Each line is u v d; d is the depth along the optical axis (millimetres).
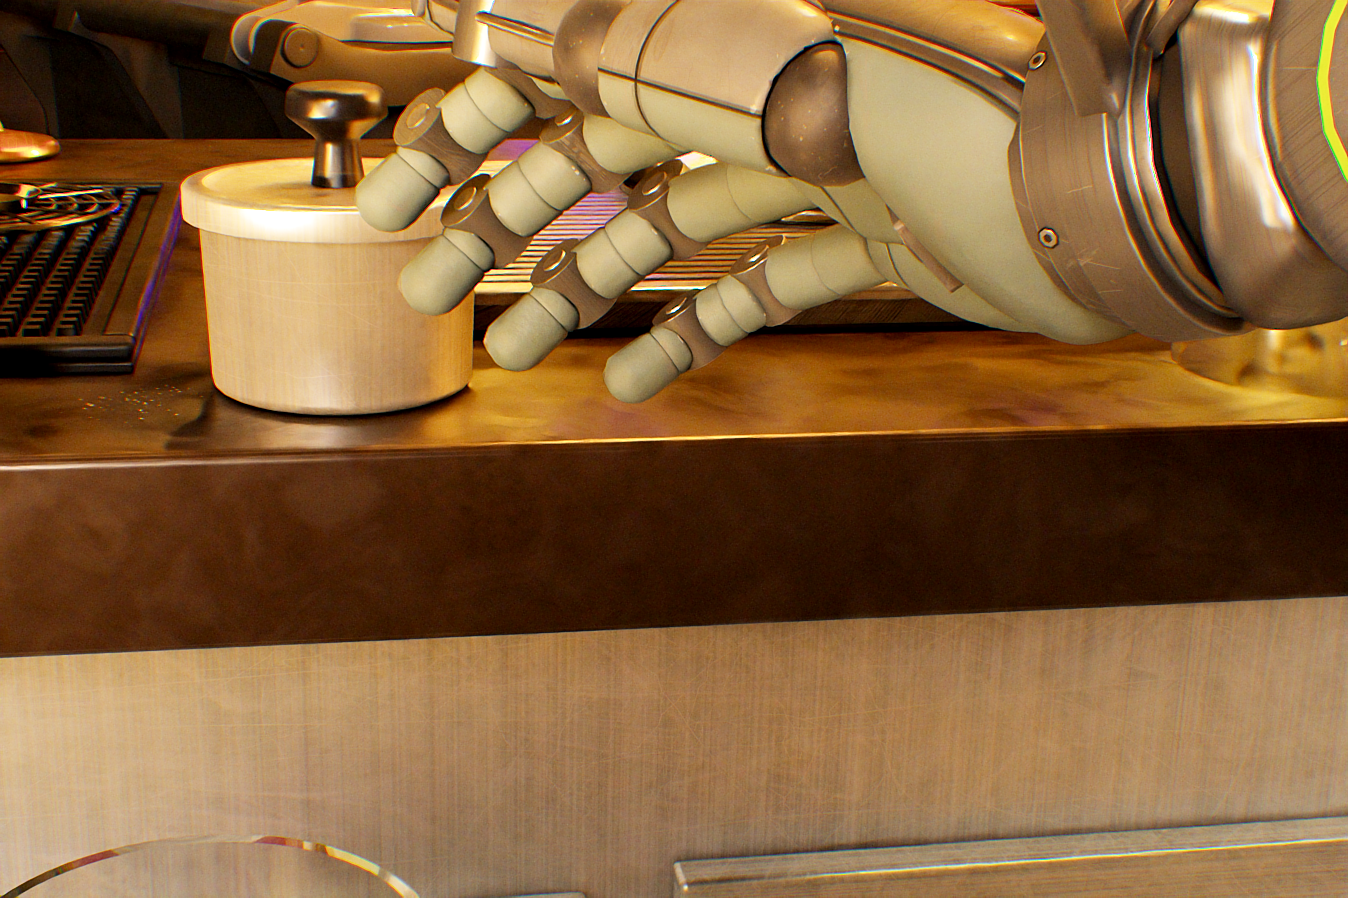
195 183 568
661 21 389
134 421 557
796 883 718
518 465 548
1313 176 291
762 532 567
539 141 489
